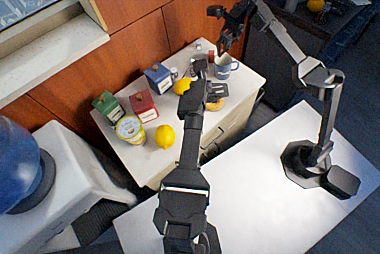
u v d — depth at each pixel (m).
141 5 0.699
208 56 0.872
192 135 0.445
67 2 0.714
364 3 0.987
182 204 0.355
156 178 0.751
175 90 0.791
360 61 1.866
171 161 0.706
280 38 0.526
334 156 0.778
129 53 0.809
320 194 0.713
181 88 0.775
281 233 0.664
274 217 0.692
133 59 0.845
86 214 0.823
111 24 0.672
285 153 0.797
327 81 0.476
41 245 0.547
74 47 0.645
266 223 0.685
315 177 0.738
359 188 0.708
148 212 0.741
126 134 0.645
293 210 0.697
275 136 0.848
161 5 0.756
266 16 0.514
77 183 0.541
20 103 0.628
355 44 1.972
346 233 1.180
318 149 0.623
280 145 0.825
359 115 1.578
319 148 0.620
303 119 0.875
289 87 1.304
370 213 1.219
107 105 0.713
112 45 0.730
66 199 0.521
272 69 1.327
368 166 0.744
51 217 0.502
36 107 0.678
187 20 0.903
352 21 0.997
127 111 0.818
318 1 0.918
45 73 0.603
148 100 0.707
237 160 0.812
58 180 0.550
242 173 0.784
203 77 0.618
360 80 1.752
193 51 0.959
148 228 0.713
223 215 0.713
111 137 0.764
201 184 0.377
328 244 1.162
